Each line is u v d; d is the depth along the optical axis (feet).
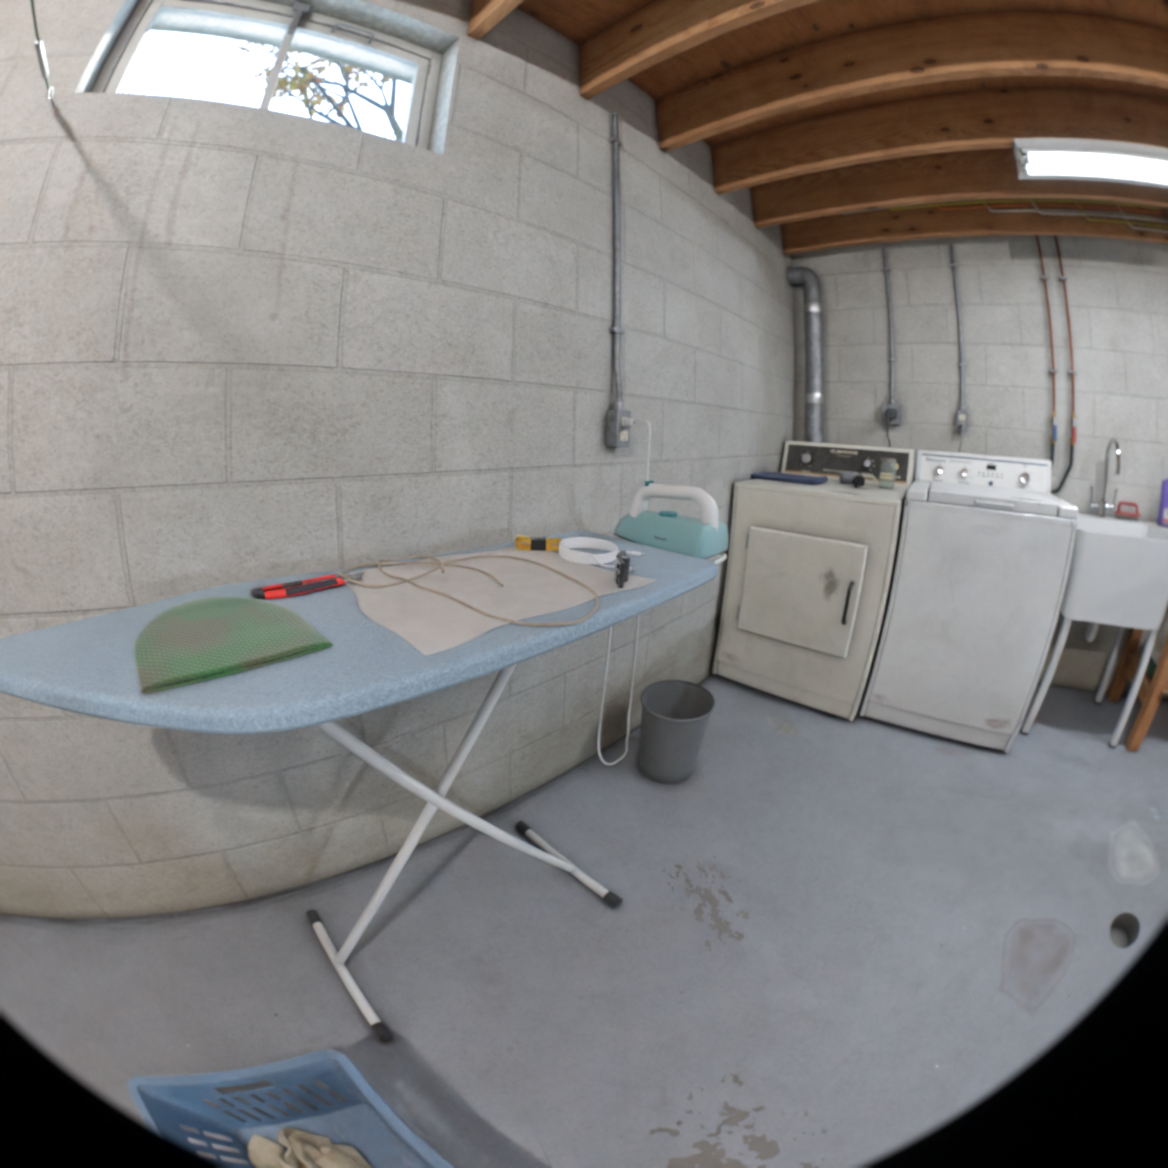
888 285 6.066
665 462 4.869
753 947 1.886
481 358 3.242
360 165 2.462
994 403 4.908
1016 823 1.934
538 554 2.806
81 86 1.141
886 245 6.014
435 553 3.118
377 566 2.418
